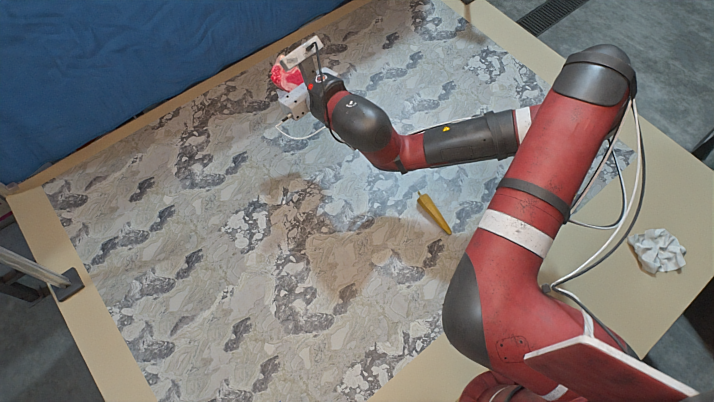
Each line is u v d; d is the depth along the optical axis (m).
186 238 1.027
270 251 1.014
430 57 1.293
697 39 2.371
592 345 0.377
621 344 0.514
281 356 0.910
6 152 1.016
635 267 1.005
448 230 1.026
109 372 0.893
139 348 0.914
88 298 0.962
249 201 1.072
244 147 1.144
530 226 0.578
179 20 1.063
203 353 0.911
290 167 1.117
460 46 1.314
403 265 1.002
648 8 2.479
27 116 0.982
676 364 1.604
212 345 0.919
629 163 1.132
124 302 0.958
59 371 1.576
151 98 1.187
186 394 0.875
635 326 0.944
